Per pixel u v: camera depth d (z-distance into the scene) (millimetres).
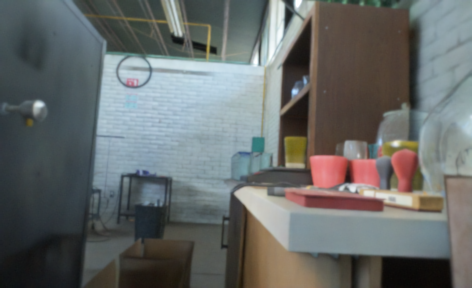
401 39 1493
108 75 6196
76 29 1495
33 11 1157
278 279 587
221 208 6102
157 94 6219
